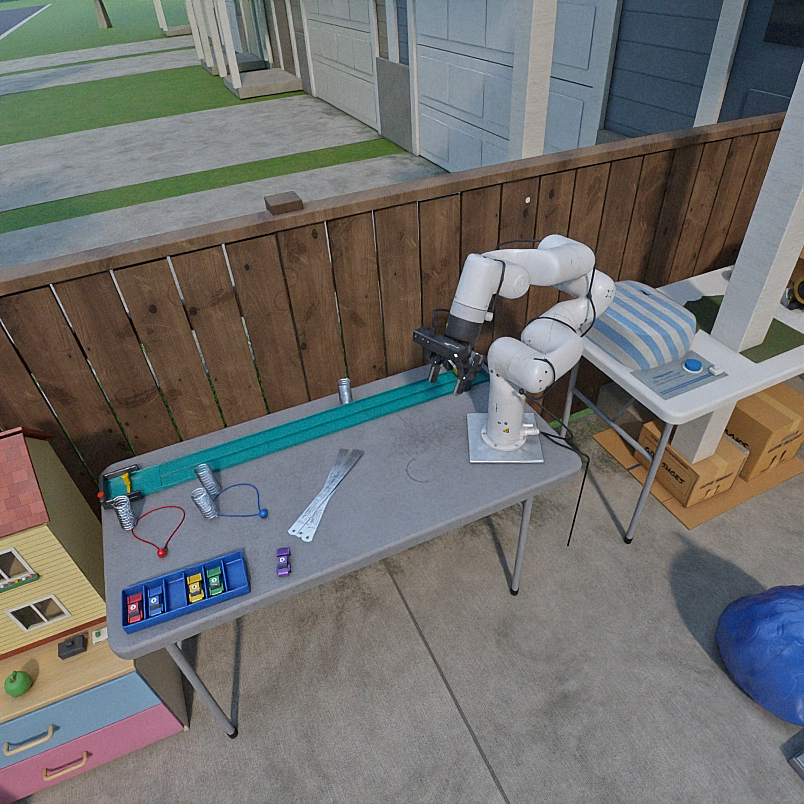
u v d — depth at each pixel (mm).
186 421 1781
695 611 1908
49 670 1368
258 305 1652
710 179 2131
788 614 1507
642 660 1790
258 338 1716
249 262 1563
